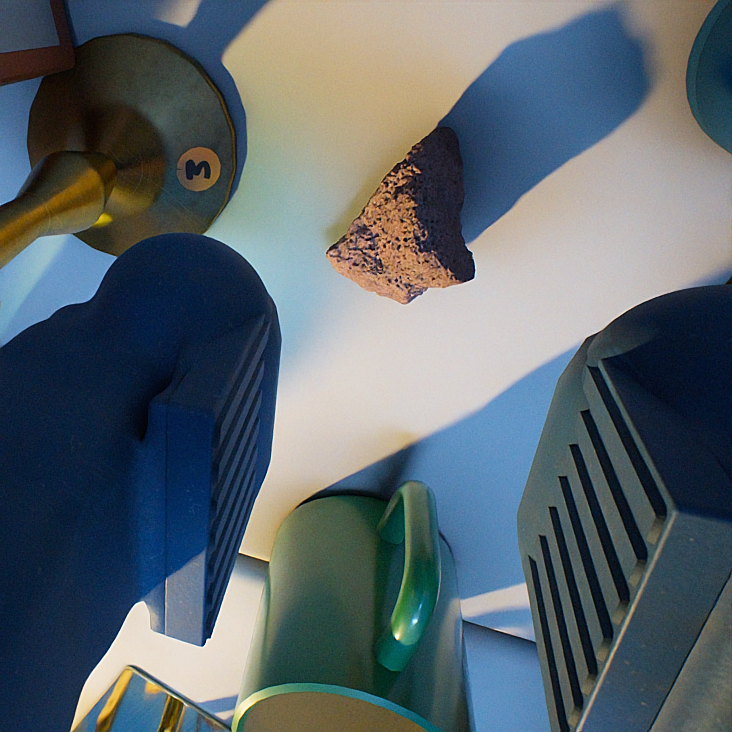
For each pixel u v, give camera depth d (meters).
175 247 0.093
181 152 0.220
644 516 0.058
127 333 0.088
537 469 0.090
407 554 0.201
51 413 0.073
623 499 0.065
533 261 0.207
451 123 0.197
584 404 0.080
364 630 0.211
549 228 0.201
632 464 0.062
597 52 0.177
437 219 0.181
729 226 0.185
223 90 0.217
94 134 0.215
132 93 0.216
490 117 0.193
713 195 0.183
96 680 0.412
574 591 0.074
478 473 0.249
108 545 0.071
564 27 0.177
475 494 0.254
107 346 0.088
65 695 0.065
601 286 0.204
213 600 0.082
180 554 0.079
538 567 0.087
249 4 0.202
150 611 0.085
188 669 0.372
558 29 0.178
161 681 0.387
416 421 0.248
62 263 0.272
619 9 0.171
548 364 0.221
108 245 0.253
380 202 0.193
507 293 0.215
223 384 0.074
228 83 0.215
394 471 0.262
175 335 0.086
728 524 0.053
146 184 0.221
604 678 0.063
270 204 0.229
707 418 0.065
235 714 0.220
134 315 0.088
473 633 0.294
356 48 0.197
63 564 0.060
